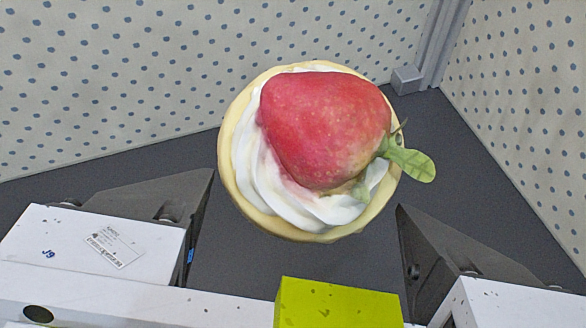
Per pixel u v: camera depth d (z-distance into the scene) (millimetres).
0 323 119
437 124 559
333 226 166
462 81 546
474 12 493
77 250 112
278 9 450
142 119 503
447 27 511
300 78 154
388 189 176
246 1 430
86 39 405
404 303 429
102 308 100
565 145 424
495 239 468
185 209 142
